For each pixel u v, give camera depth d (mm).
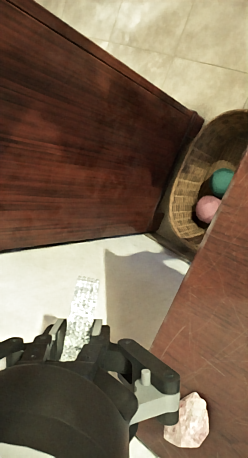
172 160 966
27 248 686
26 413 90
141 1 1094
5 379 109
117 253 849
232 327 268
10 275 565
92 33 1226
